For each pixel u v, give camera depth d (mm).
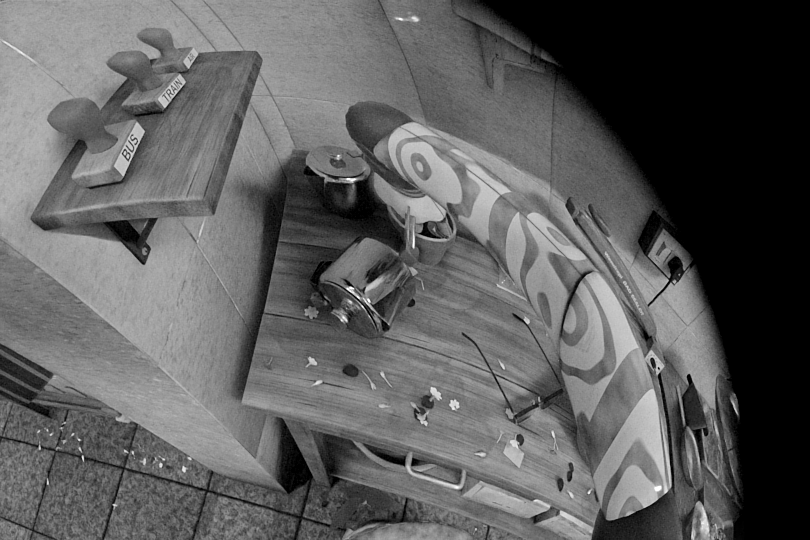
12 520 1732
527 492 399
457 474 918
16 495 1737
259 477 1113
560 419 353
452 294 455
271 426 924
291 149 599
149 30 172
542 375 372
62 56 194
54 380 1129
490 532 954
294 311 575
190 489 1415
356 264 431
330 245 554
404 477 993
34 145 239
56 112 177
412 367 488
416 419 481
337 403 536
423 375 480
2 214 249
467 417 445
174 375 514
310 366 558
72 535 1593
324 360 549
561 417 352
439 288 466
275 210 685
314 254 566
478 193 101
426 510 1069
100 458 1580
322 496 1224
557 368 351
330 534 1200
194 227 461
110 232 347
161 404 661
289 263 584
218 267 541
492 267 409
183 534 1407
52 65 196
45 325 437
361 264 427
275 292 591
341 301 469
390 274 416
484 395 431
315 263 564
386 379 506
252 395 592
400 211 294
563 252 58
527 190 236
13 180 242
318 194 517
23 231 271
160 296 444
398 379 497
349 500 1182
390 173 212
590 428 79
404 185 221
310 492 1242
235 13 209
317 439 797
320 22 152
